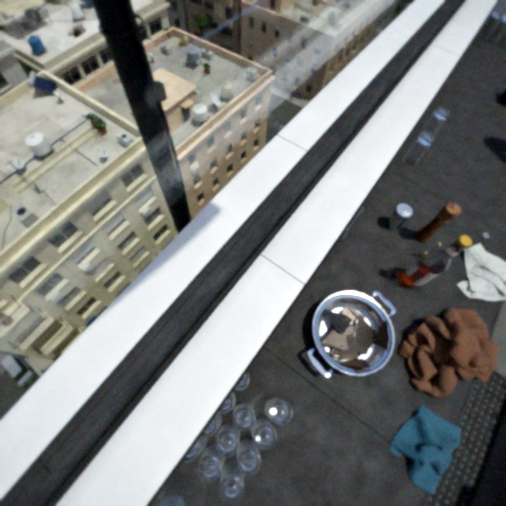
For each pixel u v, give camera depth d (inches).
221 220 25.48
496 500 58.02
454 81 63.35
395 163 51.85
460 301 40.71
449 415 34.31
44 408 18.81
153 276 23.11
